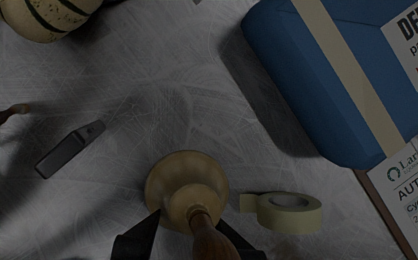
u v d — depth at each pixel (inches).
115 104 11.13
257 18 9.25
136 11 10.91
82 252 11.49
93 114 11.11
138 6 10.90
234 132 11.43
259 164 11.58
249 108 11.39
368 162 9.52
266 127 11.48
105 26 10.89
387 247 12.14
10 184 11.15
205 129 11.37
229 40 11.16
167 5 10.95
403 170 11.74
